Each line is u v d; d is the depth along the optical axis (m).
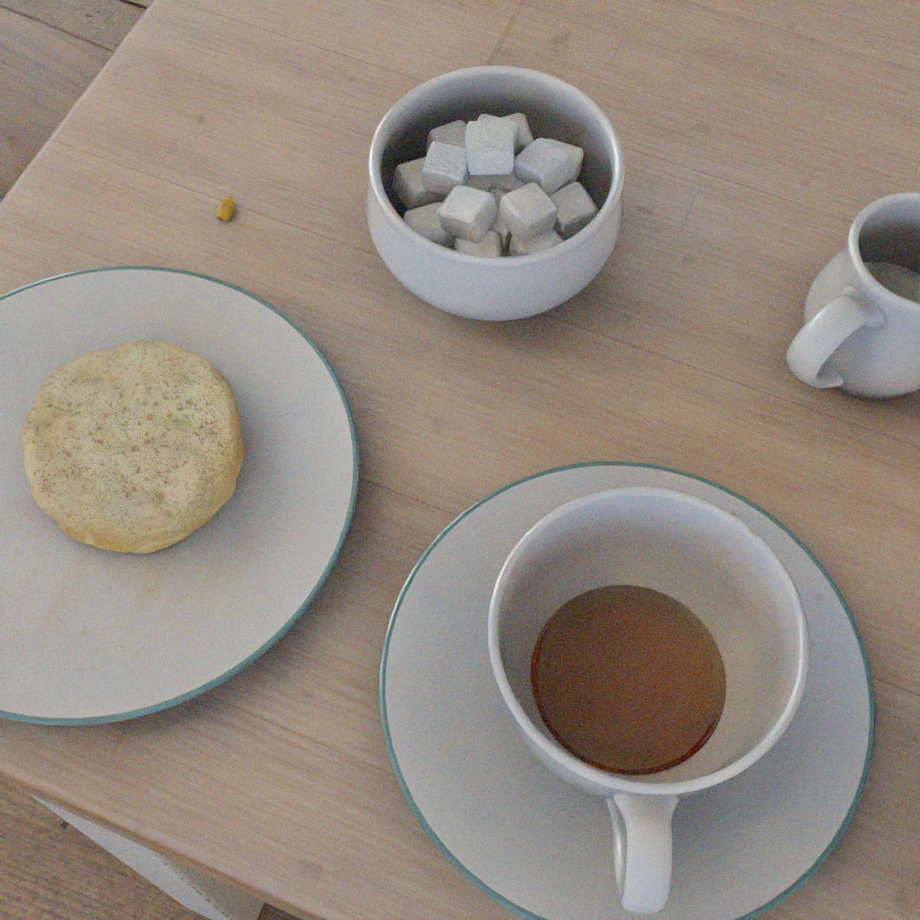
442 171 0.418
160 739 0.378
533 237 0.416
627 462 0.403
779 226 0.473
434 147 0.422
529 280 0.403
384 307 0.453
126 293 0.438
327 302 0.453
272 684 0.386
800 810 0.355
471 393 0.436
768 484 0.421
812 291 0.423
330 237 0.467
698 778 0.311
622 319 0.452
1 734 0.378
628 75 0.508
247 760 0.375
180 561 0.397
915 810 0.371
